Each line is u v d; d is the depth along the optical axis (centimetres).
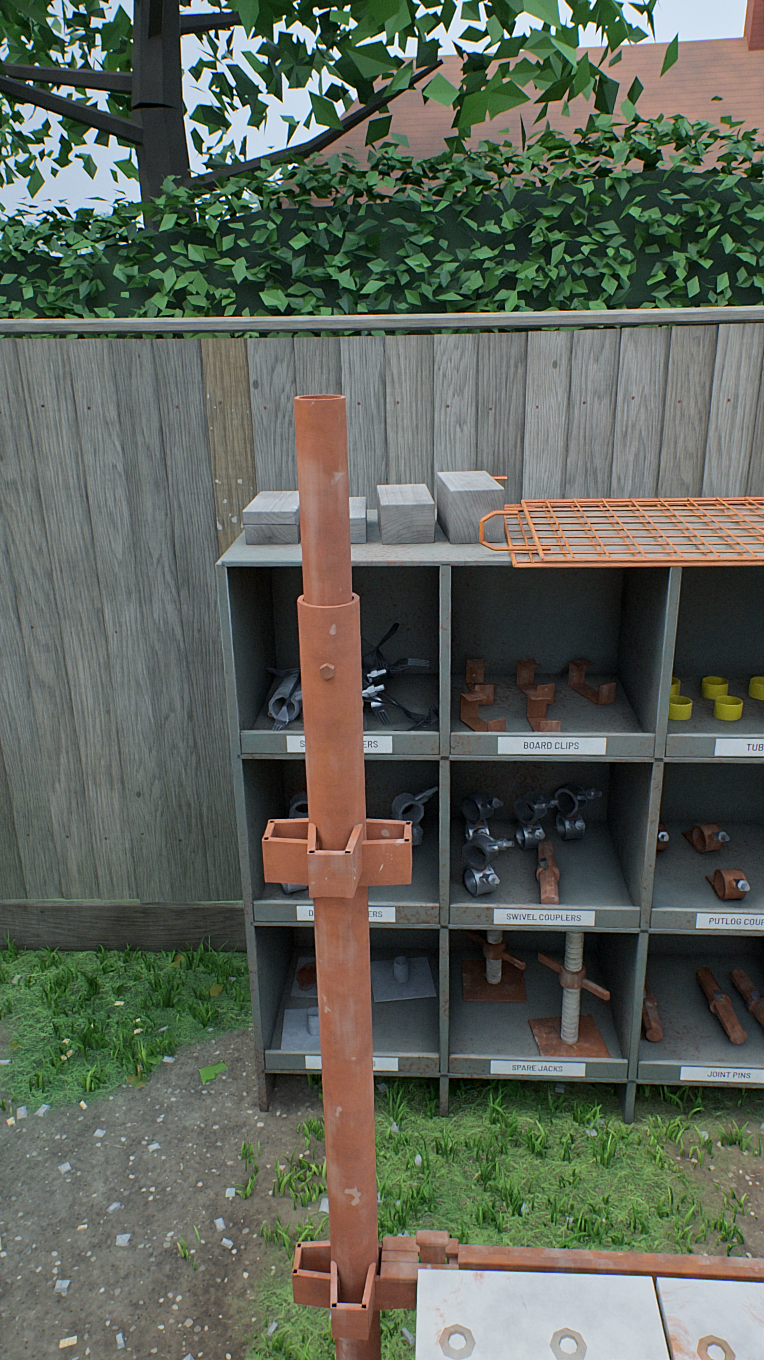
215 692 248.0
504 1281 97.2
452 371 216.9
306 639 76.3
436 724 201.8
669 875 217.7
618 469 222.5
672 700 205.6
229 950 275.6
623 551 172.2
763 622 220.4
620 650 221.6
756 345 212.2
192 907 271.1
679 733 185.0
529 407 218.6
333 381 219.4
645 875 195.4
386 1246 102.7
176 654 245.0
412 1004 236.7
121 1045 242.0
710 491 223.1
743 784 235.0
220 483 228.4
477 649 226.3
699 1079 212.6
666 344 213.2
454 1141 214.3
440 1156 210.8
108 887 270.3
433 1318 94.1
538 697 198.5
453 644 226.2
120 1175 208.0
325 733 78.5
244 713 193.5
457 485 186.2
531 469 223.5
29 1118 222.9
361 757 80.8
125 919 273.7
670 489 223.6
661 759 186.2
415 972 247.1
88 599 241.0
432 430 222.3
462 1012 233.9
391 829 85.5
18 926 276.4
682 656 224.3
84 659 246.5
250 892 201.9
